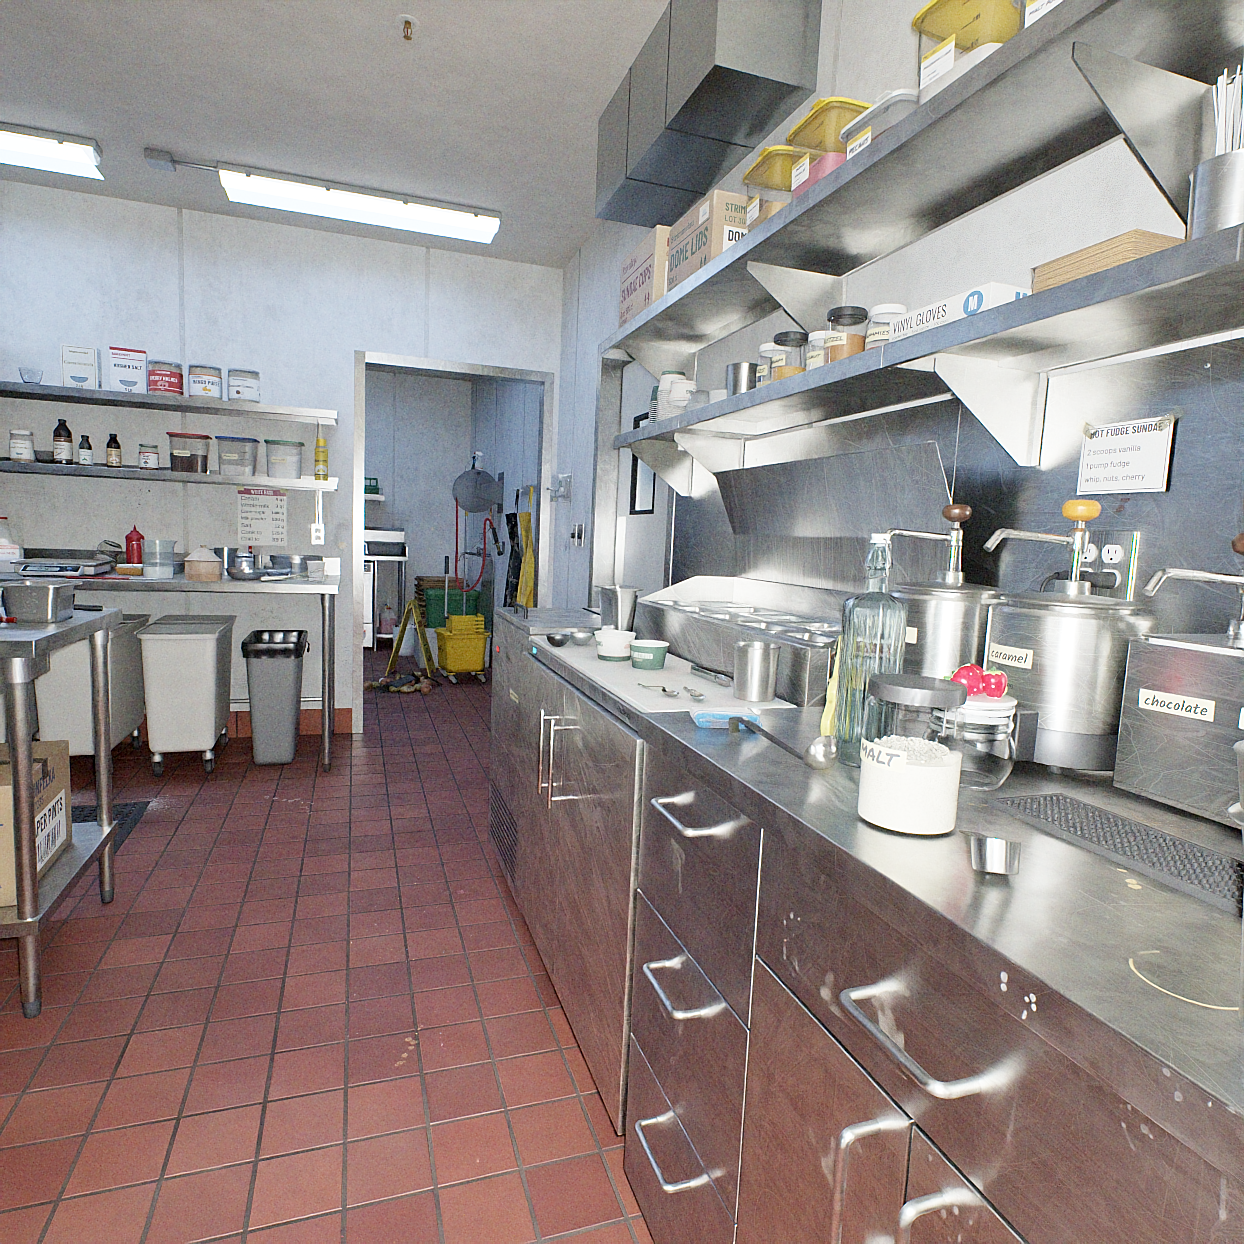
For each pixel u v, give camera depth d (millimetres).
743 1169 955
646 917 1275
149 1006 1914
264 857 2788
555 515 4718
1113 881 695
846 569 1820
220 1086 1654
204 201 3821
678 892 1150
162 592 4100
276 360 4142
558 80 2668
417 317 4344
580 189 3502
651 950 1253
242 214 3963
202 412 4039
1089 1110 507
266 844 2901
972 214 1536
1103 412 1252
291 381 4177
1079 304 1000
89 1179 1409
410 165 3343
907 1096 674
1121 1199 486
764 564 2186
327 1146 1509
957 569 1482
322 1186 1416
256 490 4176
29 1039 1775
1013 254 1440
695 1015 1070
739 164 2473
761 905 916
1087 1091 509
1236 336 1075
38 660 2242
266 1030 1843
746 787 928
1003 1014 575
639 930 1305
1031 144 1321
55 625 1964
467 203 3707
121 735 3642
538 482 4757
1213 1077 436
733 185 2512
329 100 2858
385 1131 1552
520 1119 1599
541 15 2336
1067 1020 510
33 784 1806
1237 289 1007
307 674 4383
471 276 4410
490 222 3783
